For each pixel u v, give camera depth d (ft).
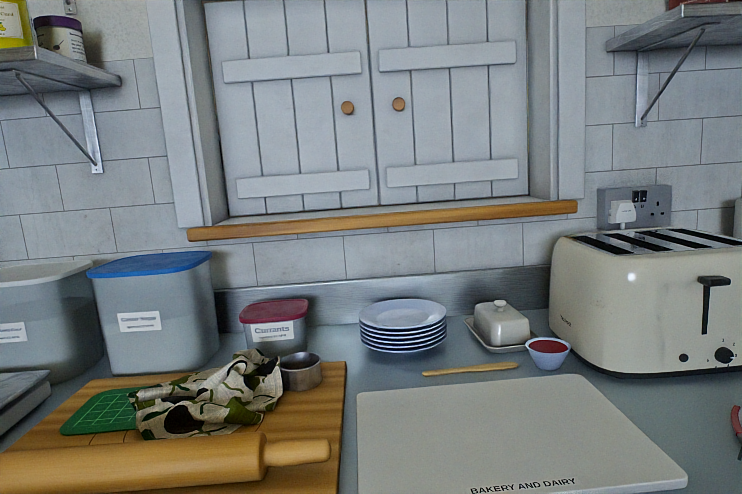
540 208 3.255
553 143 3.286
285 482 1.670
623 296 2.242
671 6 2.603
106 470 1.608
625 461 1.673
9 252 3.333
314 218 3.314
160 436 2.015
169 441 1.683
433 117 3.654
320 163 3.699
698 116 3.271
